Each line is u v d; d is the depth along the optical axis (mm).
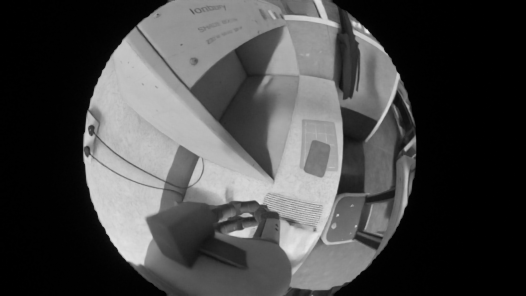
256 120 569
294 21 280
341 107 767
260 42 468
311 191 372
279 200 400
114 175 172
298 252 256
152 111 136
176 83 65
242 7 62
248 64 680
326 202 327
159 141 426
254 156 491
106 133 119
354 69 309
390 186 379
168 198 496
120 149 216
